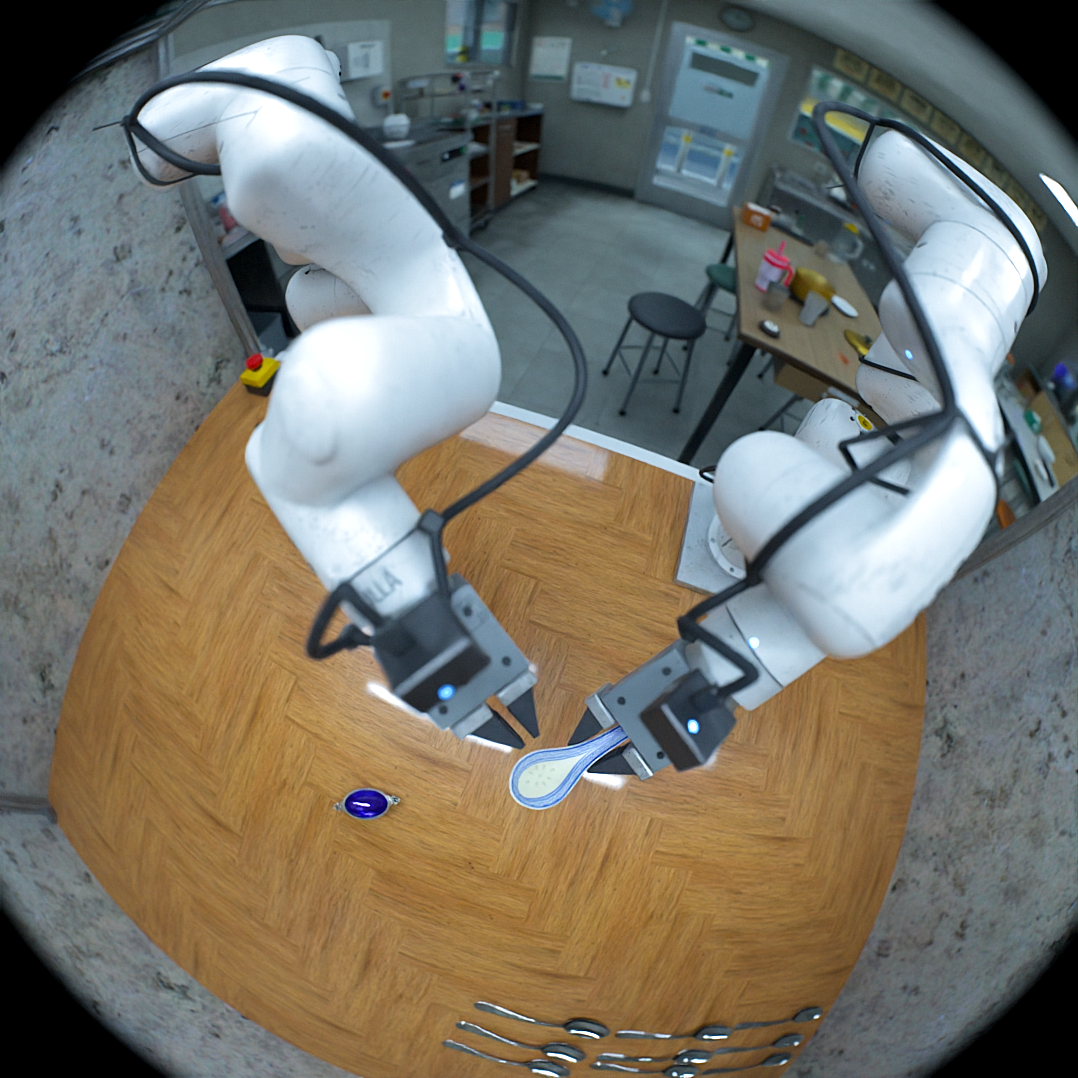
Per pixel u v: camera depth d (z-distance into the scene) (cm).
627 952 34.6
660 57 176.1
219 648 47.7
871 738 49.6
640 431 170.1
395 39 98.3
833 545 13.5
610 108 245.1
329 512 19.2
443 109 185.3
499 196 259.4
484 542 59.9
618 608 57.2
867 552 12.1
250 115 8.2
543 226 267.4
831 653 14.5
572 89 232.4
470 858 40.3
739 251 120.8
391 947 32.2
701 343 207.3
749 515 18.9
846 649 13.7
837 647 13.9
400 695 15.2
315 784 41.9
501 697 25.4
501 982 31.3
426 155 142.9
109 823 28.0
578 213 290.2
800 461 17.5
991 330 9.7
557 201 303.8
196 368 58.7
